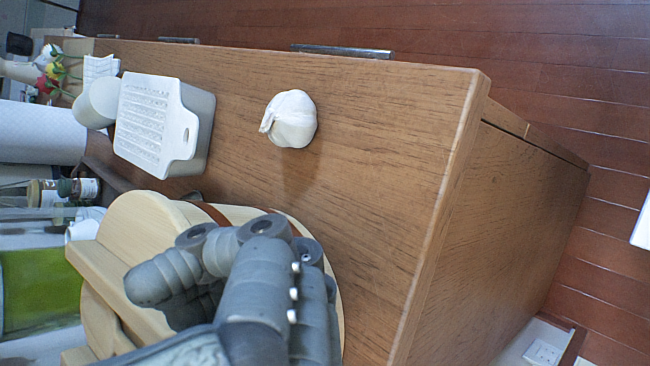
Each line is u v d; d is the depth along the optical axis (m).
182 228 0.227
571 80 0.923
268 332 0.062
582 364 0.890
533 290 0.745
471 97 0.240
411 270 0.263
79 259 0.279
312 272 0.102
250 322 0.064
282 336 0.066
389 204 0.277
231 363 0.056
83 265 0.272
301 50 0.495
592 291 0.882
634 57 0.838
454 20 1.132
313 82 0.332
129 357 0.056
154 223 0.247
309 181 0.332
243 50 0.404
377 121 0.286
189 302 0.116
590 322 0.883
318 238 0.323
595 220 0.883
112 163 0.661
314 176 0.328
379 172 0.283
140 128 0.452
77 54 0.836
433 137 0.255
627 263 0.839
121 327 0.274
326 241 0.317
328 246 0.315
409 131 0.267
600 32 0.883
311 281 0.098
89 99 0.513
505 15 1.032
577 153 0.912
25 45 1.474
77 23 3.868
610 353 0.853
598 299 0.874
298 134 0.302
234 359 0.057
